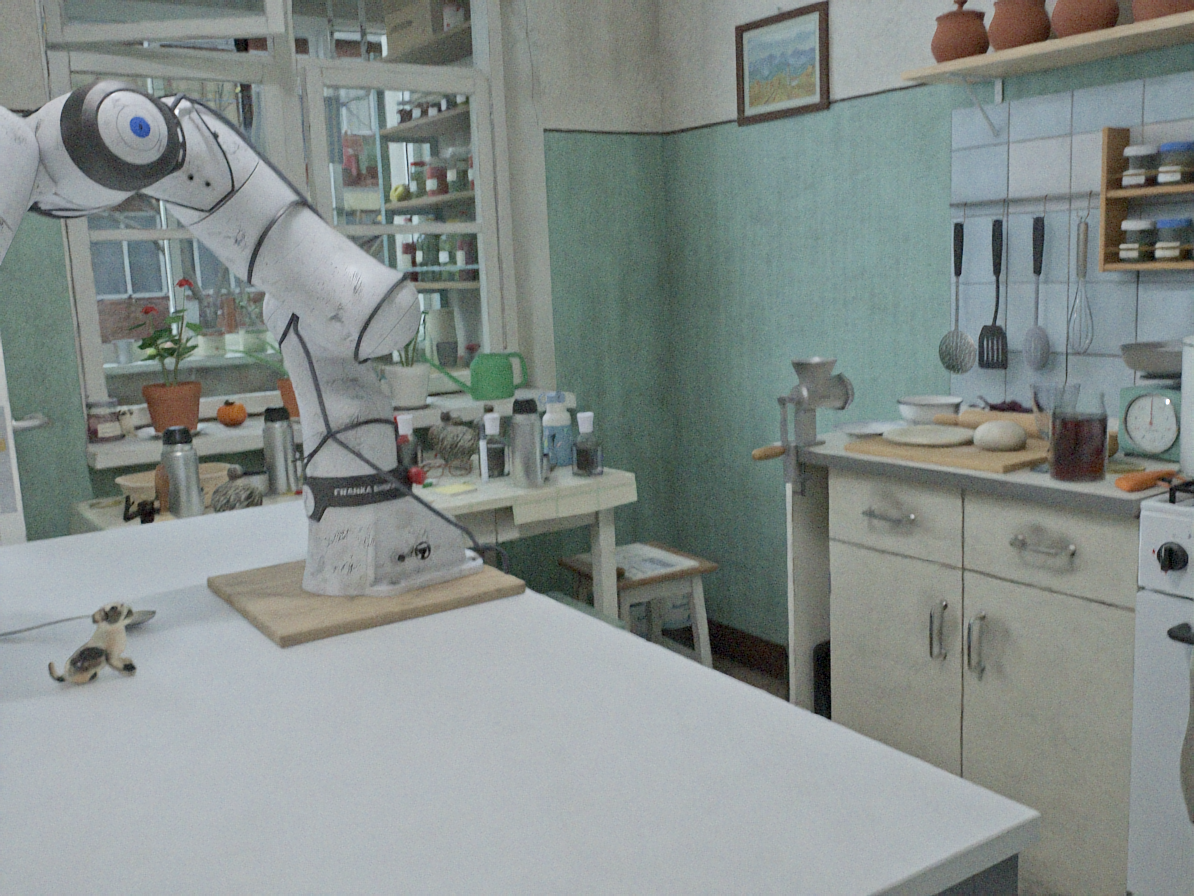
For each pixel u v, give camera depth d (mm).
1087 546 1805
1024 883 1990
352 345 1265
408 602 1292
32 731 1004
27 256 2480
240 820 822
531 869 738
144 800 861
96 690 1099
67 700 1076
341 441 1307
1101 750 1831
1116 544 1764
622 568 2863
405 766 900
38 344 2511
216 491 2140
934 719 2111
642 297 3464
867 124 2790
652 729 950
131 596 1423
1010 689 1962
